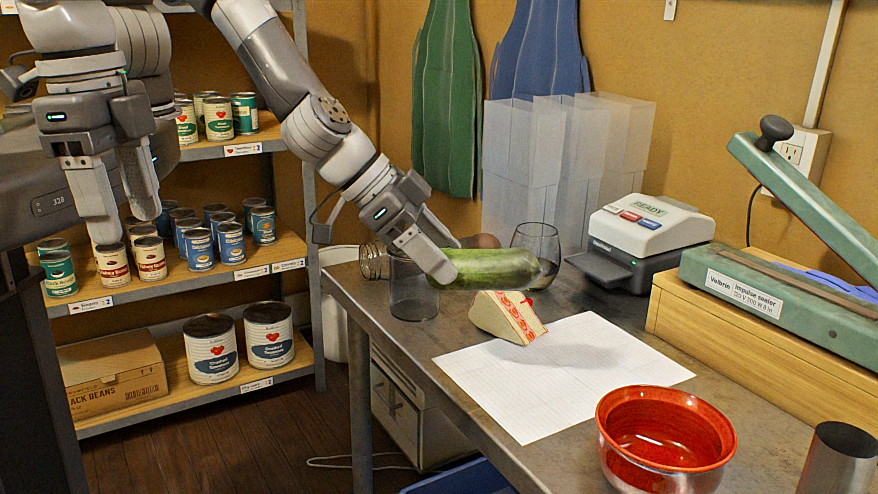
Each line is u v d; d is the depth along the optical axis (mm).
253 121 1937
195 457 1987
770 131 806
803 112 1080
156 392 2046
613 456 668
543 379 887
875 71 977
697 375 905
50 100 545
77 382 1913
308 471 1942
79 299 1791
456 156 1940
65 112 545
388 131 2400
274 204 2424
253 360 2212
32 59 1926
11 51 1894
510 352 948
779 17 1085
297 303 2643
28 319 1036
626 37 1369
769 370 840
